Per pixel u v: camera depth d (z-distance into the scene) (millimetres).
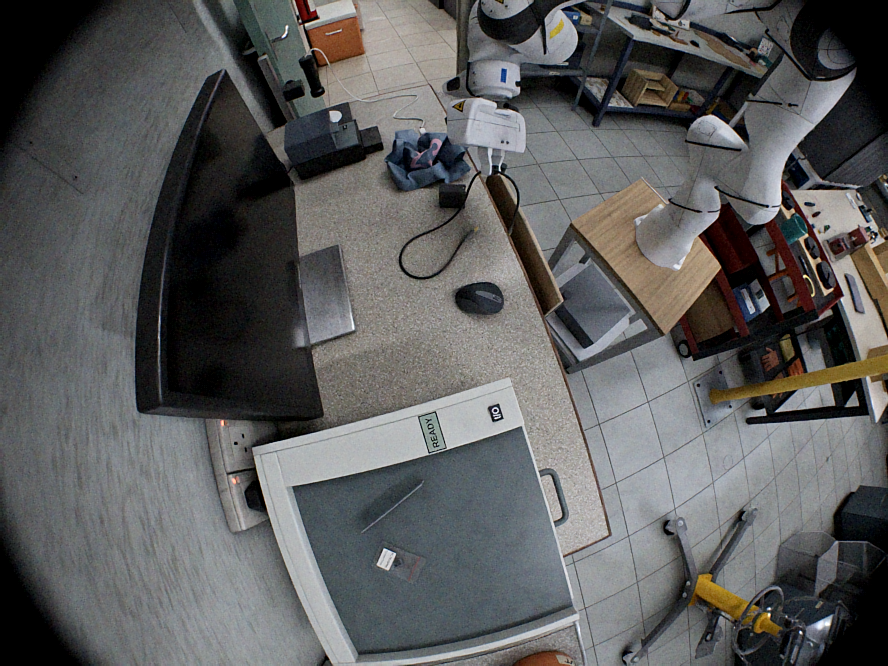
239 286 317
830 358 696
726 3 132
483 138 403
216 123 281
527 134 1721
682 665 849
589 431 1264
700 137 395
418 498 352
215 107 275
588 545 494
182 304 210
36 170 109
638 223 716
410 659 272
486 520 344
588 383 1319
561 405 568
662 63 1606
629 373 1325
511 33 254
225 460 345
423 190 699
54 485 109
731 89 1730
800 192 704
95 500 144
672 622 886
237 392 267
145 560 169
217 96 277
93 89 154
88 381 177
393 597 316
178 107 345
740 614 612
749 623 539
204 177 259
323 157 673
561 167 1643
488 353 596
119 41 167
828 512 991
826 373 586
